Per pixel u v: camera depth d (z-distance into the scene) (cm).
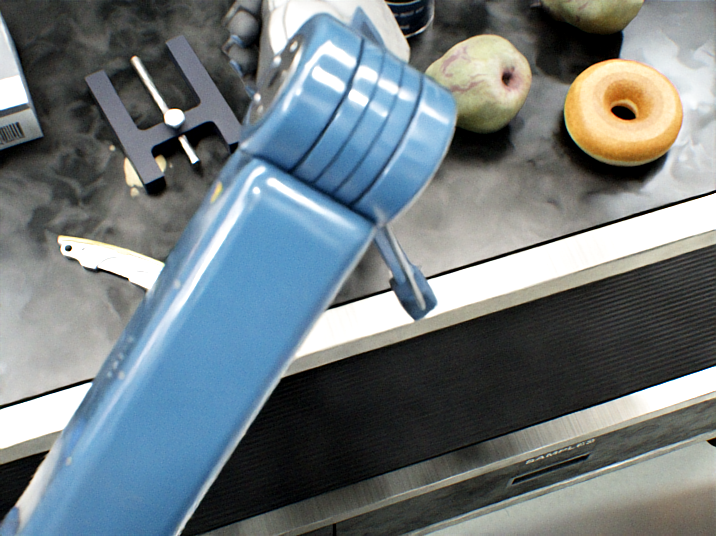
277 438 129.9
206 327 52.5
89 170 87.3
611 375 133.2
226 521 125.6
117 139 87.9
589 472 152.2
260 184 50.6
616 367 133.8
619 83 87.0
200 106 88.0
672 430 145.8
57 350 80.7
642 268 139.5
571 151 88.1
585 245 84.5
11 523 58.6
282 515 125.9
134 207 85.9
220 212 51.5
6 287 82.9
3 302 82.4
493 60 83.3
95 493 54.8
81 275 83.4
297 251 51.8
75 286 83.0
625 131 84.9
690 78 91.2
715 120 89.4
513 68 84.1
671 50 92.4
